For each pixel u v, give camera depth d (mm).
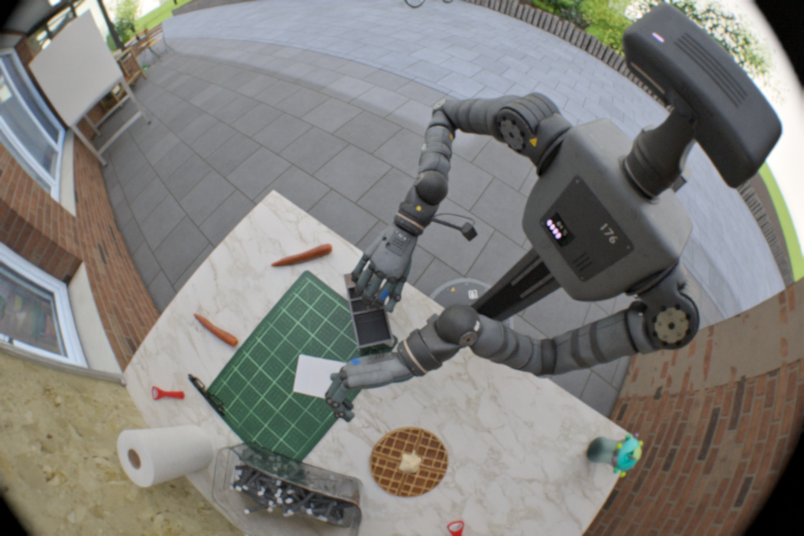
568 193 320
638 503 487
